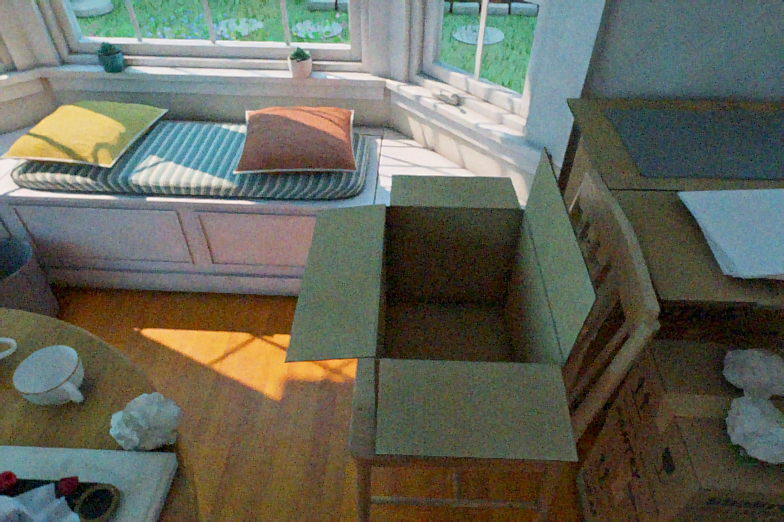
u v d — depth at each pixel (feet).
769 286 2.820
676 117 4.219
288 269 6.253
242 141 6.043
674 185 3.511
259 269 6.277
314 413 5.299
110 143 5.519
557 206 3.010
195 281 6.396
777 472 2.825
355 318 2.946
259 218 5.749
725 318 4.060
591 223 3.364
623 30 4.230
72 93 6.634
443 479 4.812
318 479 4.802
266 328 6.107
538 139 5.059
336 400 5.411
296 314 3.036
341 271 3.249
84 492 2.125
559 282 2.882
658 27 4.201
